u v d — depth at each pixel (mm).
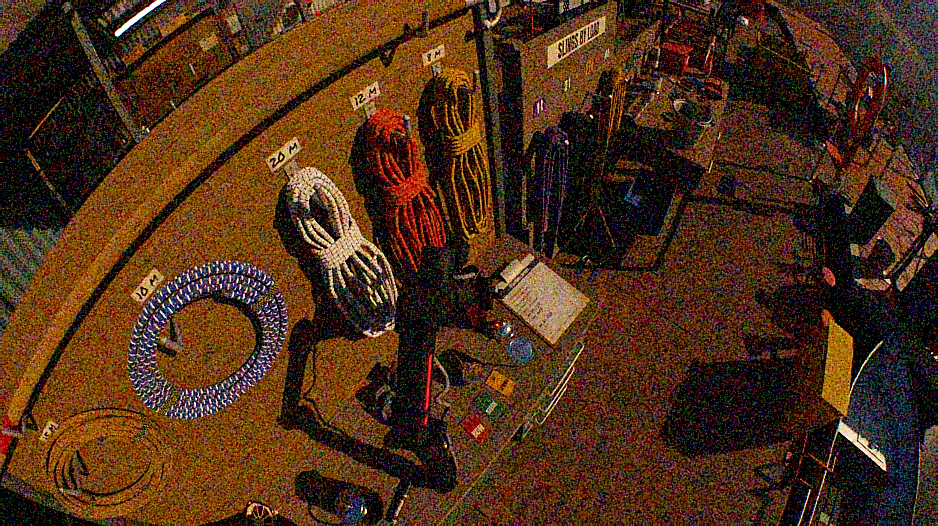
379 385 1062
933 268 797
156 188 377
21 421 198
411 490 859
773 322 1645
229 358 618
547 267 1221
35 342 234
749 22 5632
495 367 1044
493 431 931
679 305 1878
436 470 711
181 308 487
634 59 1609
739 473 1229
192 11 2663
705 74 1842
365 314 798
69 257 276
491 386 1008
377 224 814
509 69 889
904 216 1676
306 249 679
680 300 1896
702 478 1286
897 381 1064
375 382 1069
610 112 1350
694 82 1805
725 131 2829
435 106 737
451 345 1110
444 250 574
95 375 354
